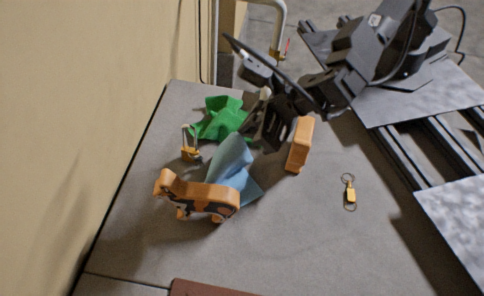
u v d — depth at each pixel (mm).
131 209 706
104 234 670
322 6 2335
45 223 502
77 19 490
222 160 685
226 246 672
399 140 817
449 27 2284
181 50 1060
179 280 621
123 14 629
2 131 386
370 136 869
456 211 701
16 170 420
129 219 692
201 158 752
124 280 625
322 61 972
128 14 649
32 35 406
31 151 442
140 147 804
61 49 466
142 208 709
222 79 1702
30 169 446
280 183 769
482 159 853
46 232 509
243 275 640
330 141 855
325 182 779
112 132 673
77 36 497
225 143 678
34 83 424
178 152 802
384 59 919
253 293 617
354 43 497
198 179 761
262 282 635
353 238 701
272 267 653
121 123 708
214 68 1546
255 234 691
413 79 936
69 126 519
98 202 667
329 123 892
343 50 504
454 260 687
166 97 909
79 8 490
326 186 773
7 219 420
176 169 773
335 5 2355
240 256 662
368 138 870
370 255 681
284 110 561
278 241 685
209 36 1452
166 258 649
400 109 874
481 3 2515
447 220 687
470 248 653
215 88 943
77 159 560
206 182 703
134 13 675
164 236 675
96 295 601
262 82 522
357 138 867
